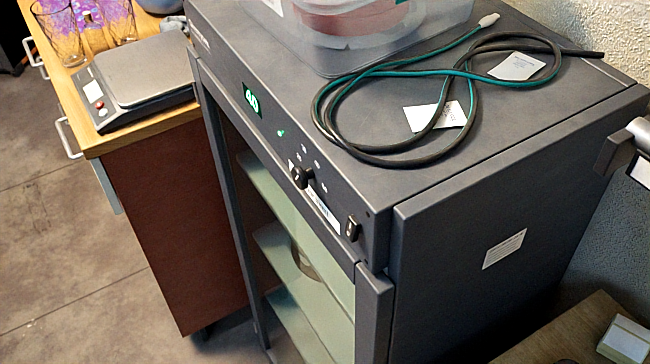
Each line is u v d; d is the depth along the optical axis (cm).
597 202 73.9
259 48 69.3
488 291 73.2
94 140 105.1
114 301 179.0
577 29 70.0
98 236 197.5
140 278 184.7
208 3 77.3
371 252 55.1
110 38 129.3
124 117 106.0
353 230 54.8
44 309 177.8
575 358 73.6
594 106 59.6
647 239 73.5
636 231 74.6
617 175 73.6
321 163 57.5
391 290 57.4
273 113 64.9
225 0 77.7
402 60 65.1
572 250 81.3
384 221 52.0
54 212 205.9
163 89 107.7
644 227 73.2
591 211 74.9
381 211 50.7
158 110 109.0
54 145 231.3
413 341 70.2
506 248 66.9
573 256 87.6
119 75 111.4
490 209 57.7
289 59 67.4
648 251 74.2
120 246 194.1
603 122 59.0
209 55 80.4
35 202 209.7
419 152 55.7
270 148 71.9
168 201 123.3
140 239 126.0
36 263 190.3
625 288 80.5
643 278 76.8
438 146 56.1
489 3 74.8
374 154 55.7
